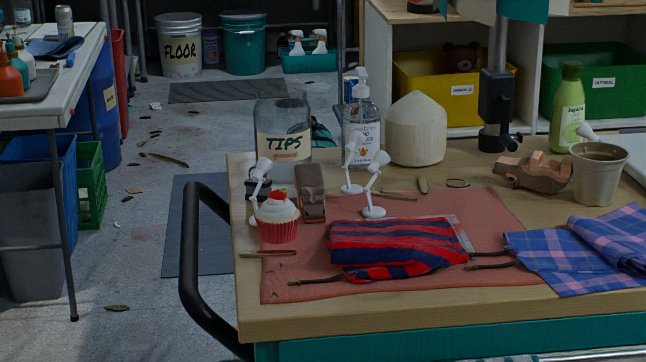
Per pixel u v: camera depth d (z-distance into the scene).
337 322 1.132
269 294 1.172
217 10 6.099
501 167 1.488
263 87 5.401
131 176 4.080
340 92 4.455
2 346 2.762
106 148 4.088
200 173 4.085
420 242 1.264
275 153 1.498
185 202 1.488
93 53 3.312
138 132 4.662
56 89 2.764
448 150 1.675
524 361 1.139
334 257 1.208
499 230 1.342
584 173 1.402
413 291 1.176
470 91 3.077
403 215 1.401
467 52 3.234
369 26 3.250
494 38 1.586
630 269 1.214
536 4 1.471
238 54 5.610
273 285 1.195
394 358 1.162
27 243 2.919
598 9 2.974
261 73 5.719
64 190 3.180
